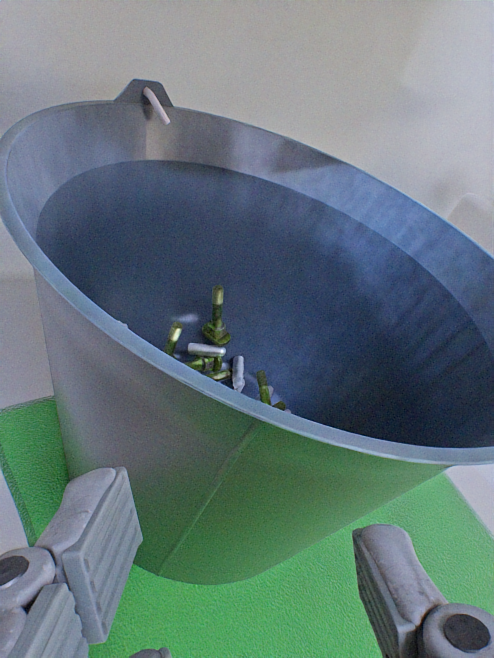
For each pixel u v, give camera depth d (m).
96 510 0.089
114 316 0.383
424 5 0.485
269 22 0.423
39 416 0.367
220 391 0.129
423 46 0.521
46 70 0.368
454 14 0.510
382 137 0.590
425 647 0.080
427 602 0.087
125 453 0.203
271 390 0.459
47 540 0.082
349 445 0.131
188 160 0.356
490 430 0.219
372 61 0.504
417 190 0.701
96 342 0.157
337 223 0.397
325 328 0.427
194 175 0.366
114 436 0.199
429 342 0.343
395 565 0.097
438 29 0.514
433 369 0.330
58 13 0.346
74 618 0.071
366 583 0.102
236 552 0.249
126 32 0.376
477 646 0.076
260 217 0.405
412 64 0.532
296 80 0.477
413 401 0.335
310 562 0.352
